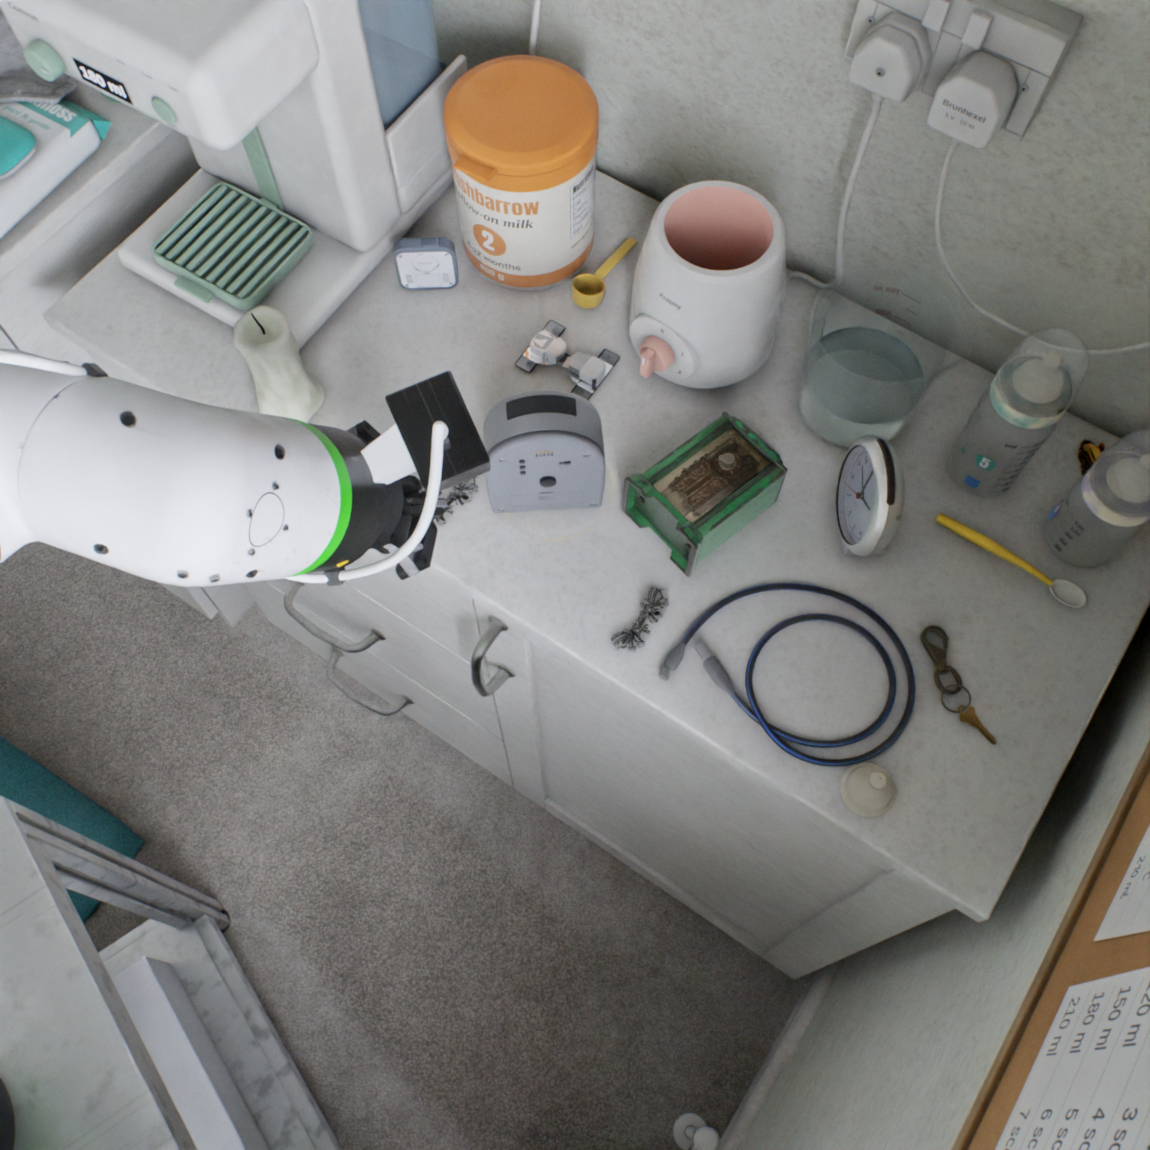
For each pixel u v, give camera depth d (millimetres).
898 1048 970
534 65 952
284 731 1745
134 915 1626
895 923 1009
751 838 1102
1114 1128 484
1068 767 991
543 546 940
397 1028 1563
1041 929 792
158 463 570
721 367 969
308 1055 1548
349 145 920
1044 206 872
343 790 1706
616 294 1054
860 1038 1135
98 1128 891
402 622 1217
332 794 1703
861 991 1276
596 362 1005
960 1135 645
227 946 1499
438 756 1730
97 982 944
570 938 1616
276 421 656
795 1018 1516
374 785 1710
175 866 1656
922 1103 813
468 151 915
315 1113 1394
